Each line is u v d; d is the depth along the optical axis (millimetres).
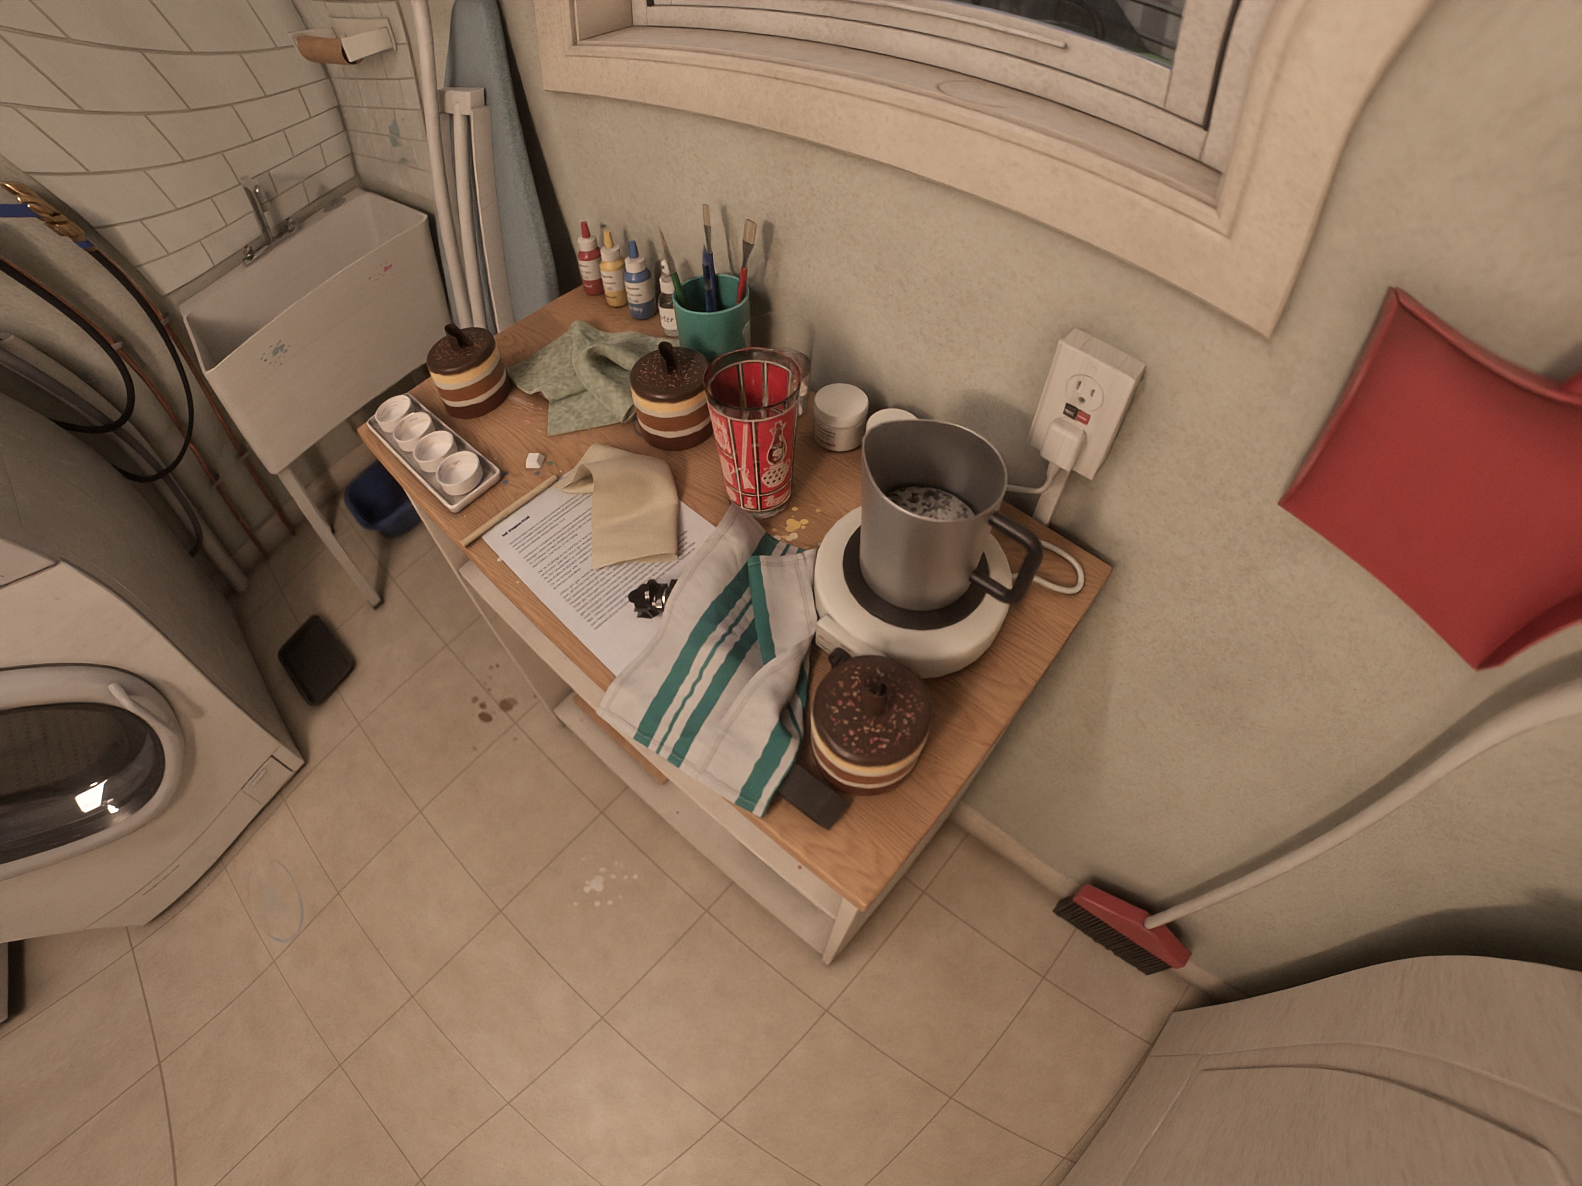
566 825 1359
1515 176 239
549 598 612
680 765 532
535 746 1456
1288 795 688
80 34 852
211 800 1104
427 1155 889
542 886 1280
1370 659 507
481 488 676
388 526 1710
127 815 891
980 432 685
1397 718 510
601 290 893
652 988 1180
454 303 1131
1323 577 505
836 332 725
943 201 533
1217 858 864
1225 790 766
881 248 610
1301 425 443
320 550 1745
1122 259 451
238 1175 851
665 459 716
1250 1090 657
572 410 753
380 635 1596
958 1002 1179
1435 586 375
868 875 485
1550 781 399
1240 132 324
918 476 560
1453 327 295
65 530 744
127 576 845
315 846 1263
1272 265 370
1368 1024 535
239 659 1347
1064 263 501
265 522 1684
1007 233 516
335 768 1381
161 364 1135
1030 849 1263
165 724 865
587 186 824
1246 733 684
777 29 574
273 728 1285
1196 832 862
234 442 1430
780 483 638
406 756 1418
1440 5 226
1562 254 244
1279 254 360
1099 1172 833
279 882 1190
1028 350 581
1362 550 416
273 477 1642
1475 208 253
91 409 996
